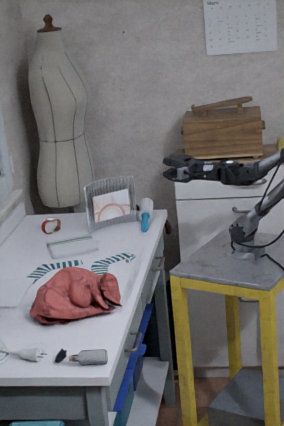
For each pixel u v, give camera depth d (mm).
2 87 3186
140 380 3294
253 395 2923
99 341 2234
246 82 3430
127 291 2532
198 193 3349
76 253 2858
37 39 3251
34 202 3551
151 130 3563
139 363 3306
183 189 3352
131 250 2862
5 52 3238
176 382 3552
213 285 2611
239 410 2840
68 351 2195
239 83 3436
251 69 3408
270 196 2608
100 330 2296
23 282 2646
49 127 3266
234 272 2625
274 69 3394
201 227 3399
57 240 2986
